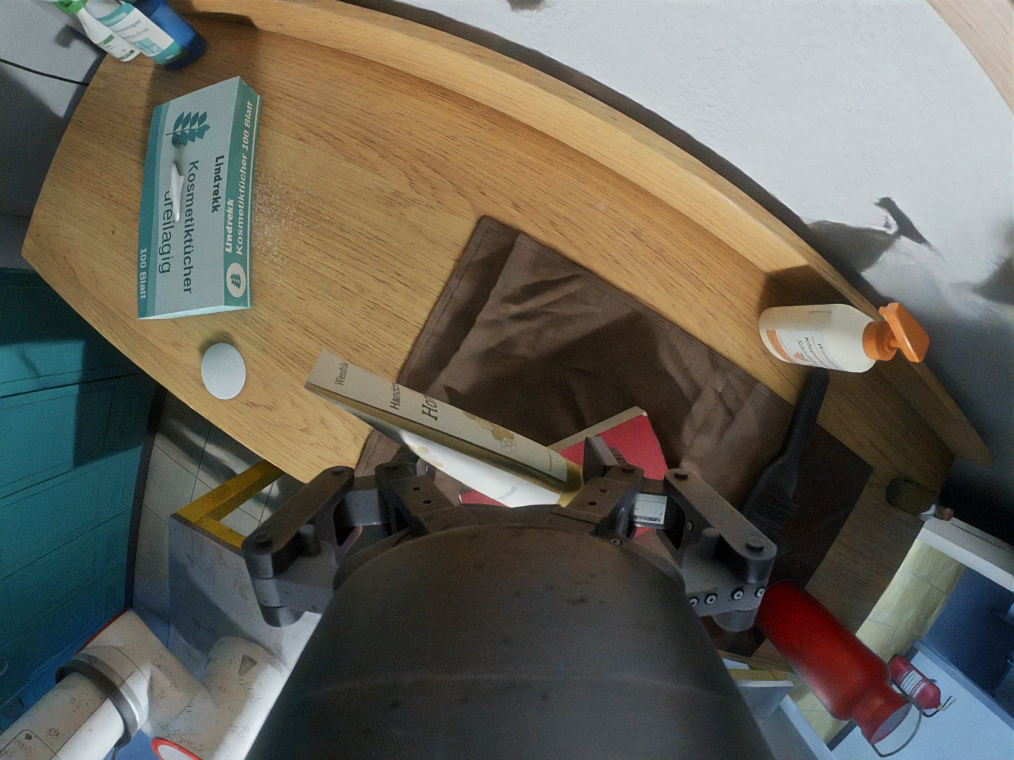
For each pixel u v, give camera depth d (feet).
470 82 1.017
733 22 0.521
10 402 1.694
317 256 1.158
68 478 2.533
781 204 0.971
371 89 1.105
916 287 0.825
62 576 2.547
